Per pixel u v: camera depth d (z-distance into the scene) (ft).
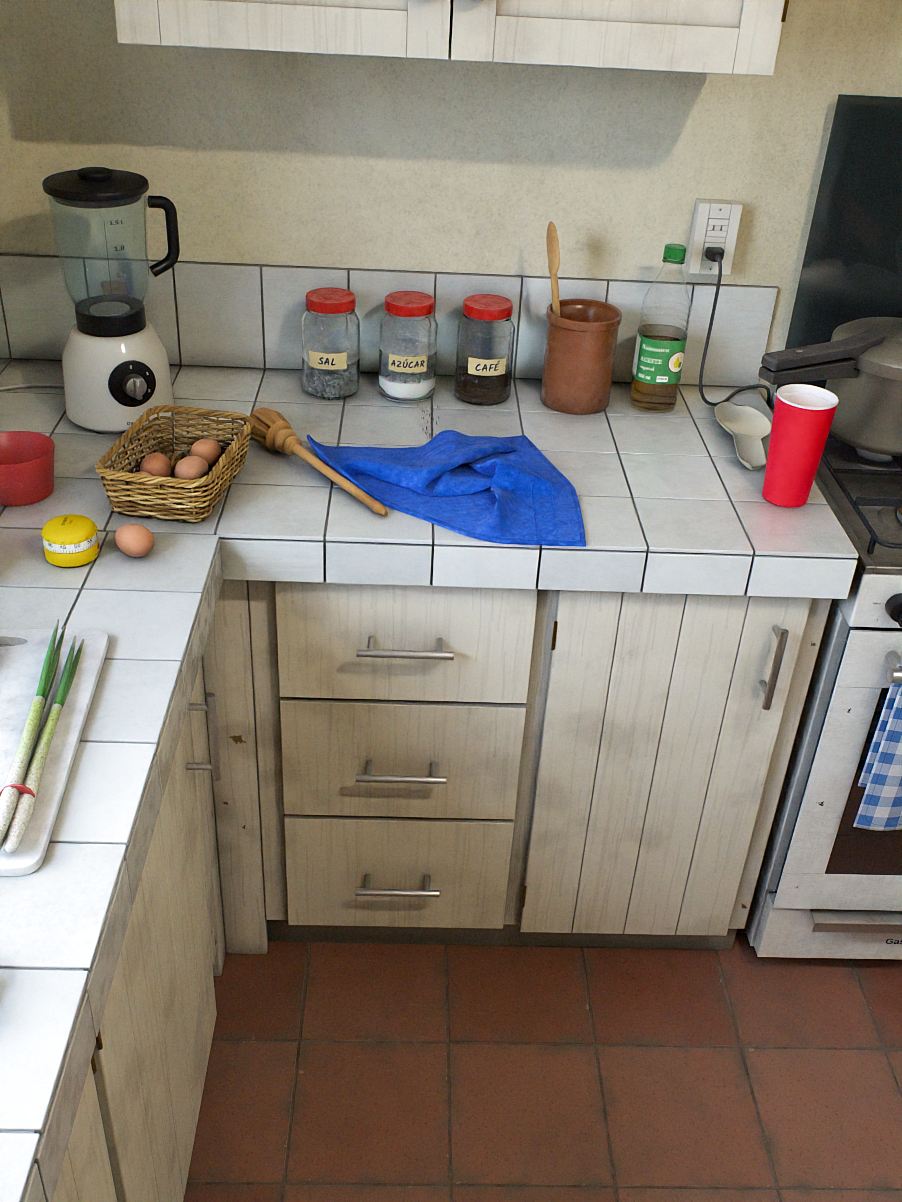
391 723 5.929
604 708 5.904
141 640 4.493
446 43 4.985
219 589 5.233
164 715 4.120
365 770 6.094
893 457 6.259
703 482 5.870
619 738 6.011
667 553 5.314
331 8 4.905
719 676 5.808
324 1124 6.046
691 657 5.742
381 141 6.196
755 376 6.913
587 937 7.055
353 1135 6.003
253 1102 6.132
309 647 5.666
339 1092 6.205
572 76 6.042
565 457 6.036
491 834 6.357
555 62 5.034
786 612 5.609
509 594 5.523
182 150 6.202
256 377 6.725
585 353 6.299
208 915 6.279
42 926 3.305
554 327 6.316
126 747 3.966
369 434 6.153
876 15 5.915
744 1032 6.649
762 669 5.790
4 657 4.297
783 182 6.350
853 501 5.800
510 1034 6.560
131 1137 4.216
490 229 6.456
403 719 5.916
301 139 6.183
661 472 5.942
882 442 6.122
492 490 5.527
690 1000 6.817
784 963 7.080
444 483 5.597
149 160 6.226
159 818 4.557
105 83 6.018
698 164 6.291
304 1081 6.250
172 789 4.786
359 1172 5.838
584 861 6.481
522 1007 6.717
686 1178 5.895
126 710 4.131
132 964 4.145
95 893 3.417
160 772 4.049
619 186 6.345
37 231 6.415
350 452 5.923
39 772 3.705
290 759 6.044
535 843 6.400
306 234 6.452
